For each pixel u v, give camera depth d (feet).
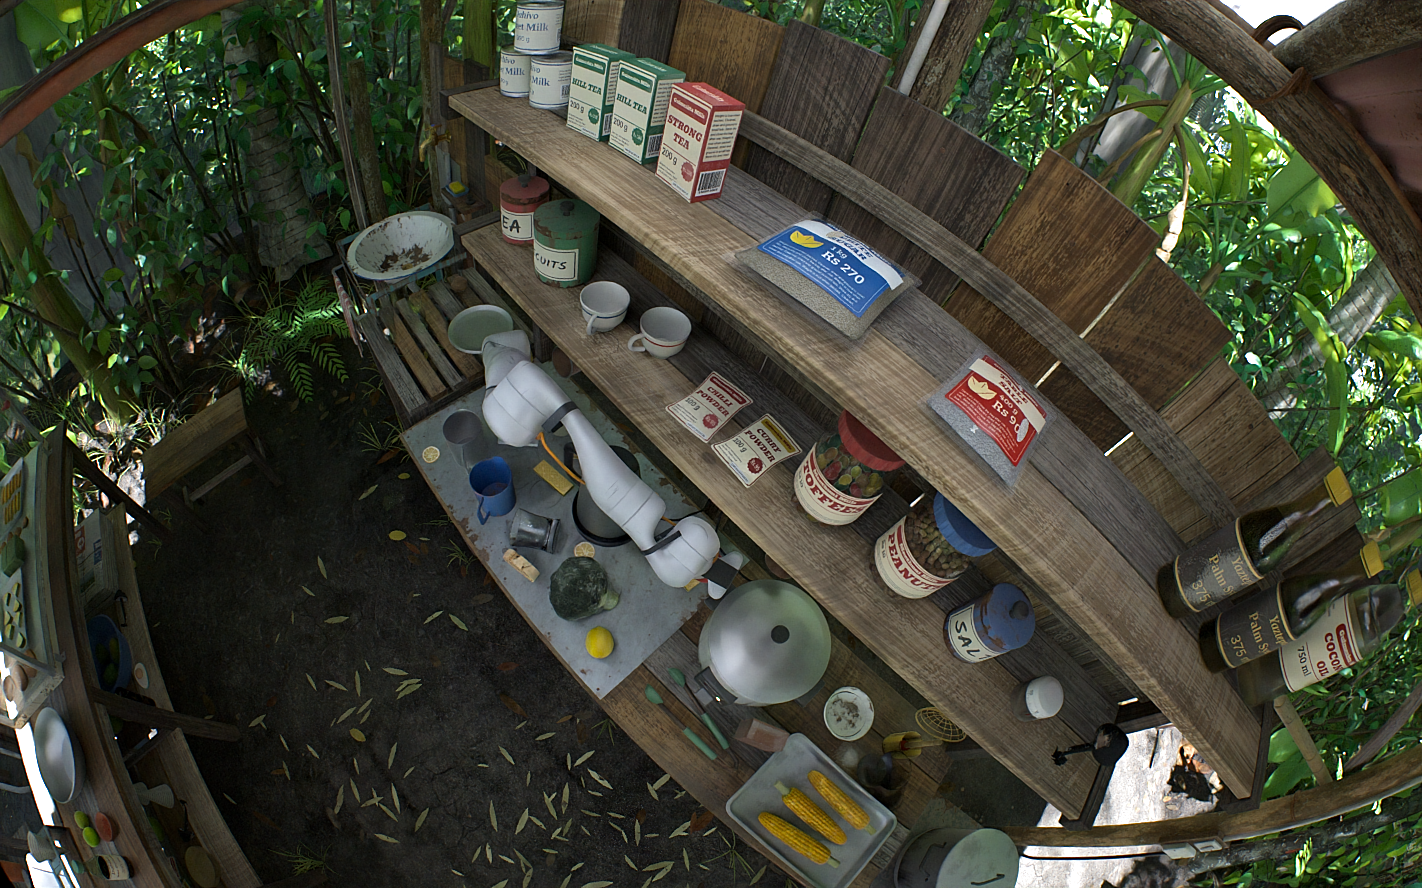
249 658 3.946
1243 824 1.562
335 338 6.917
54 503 1.699
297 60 4.051
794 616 3.088
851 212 1.853
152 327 3.988
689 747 2.961
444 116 2.213
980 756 2.914
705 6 1.687
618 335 2.642
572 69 1.785
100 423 4.038
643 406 2.404
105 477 2.870
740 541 6.872
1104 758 1.395
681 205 1.767
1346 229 6.691
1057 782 1.654
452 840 3.690
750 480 2.272
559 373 3.692
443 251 5.012
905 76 1.529
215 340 5.834
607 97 1.804
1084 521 1.321
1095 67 14.582
